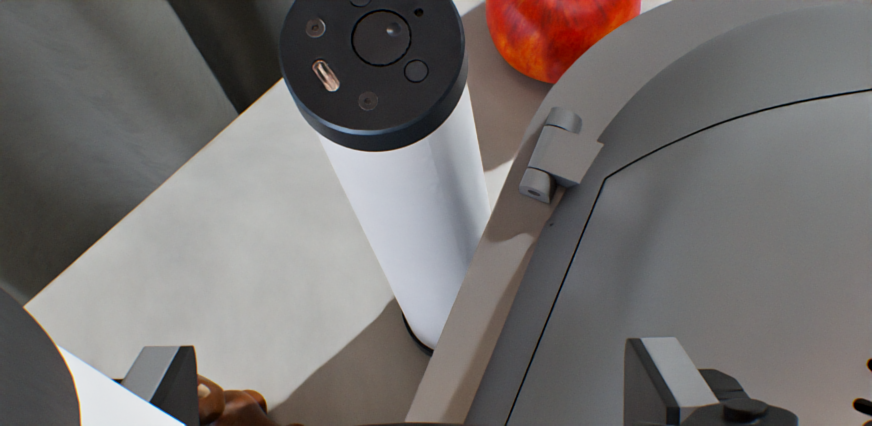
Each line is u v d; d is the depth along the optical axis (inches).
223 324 26.74
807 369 13.16
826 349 13.18
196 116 42.33
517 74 27.50
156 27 37.52
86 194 48.59
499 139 27.21
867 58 14.59
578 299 14.70
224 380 26.48
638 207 14.65
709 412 7.29
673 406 7.52
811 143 14.02
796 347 13.26
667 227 14.22
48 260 48.91
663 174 14.62
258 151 27.51
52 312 27.03
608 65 16.71
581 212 15.50
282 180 27.33
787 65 14.80
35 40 36.39
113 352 26.76
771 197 13.88
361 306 26.63
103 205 49.97
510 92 27.42
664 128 15.12
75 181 47.31
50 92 40.39
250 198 27.29
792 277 13.50
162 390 7.88
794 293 13.44
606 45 16.77
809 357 13.19
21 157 43.77
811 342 13.24
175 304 26.90
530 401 14.60
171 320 26.83
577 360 14.28
